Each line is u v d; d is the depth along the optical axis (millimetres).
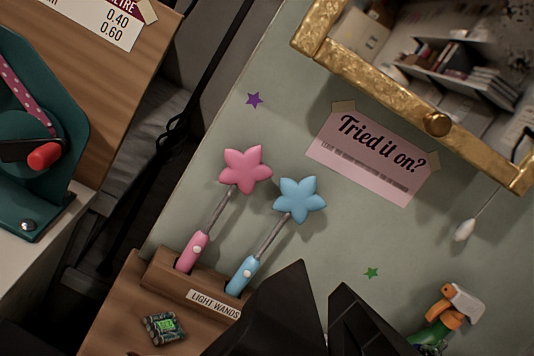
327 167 515
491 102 390
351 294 141
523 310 608
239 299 542
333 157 510
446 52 372
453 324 542
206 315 542
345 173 518
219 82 1470
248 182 483
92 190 552
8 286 343
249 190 490
